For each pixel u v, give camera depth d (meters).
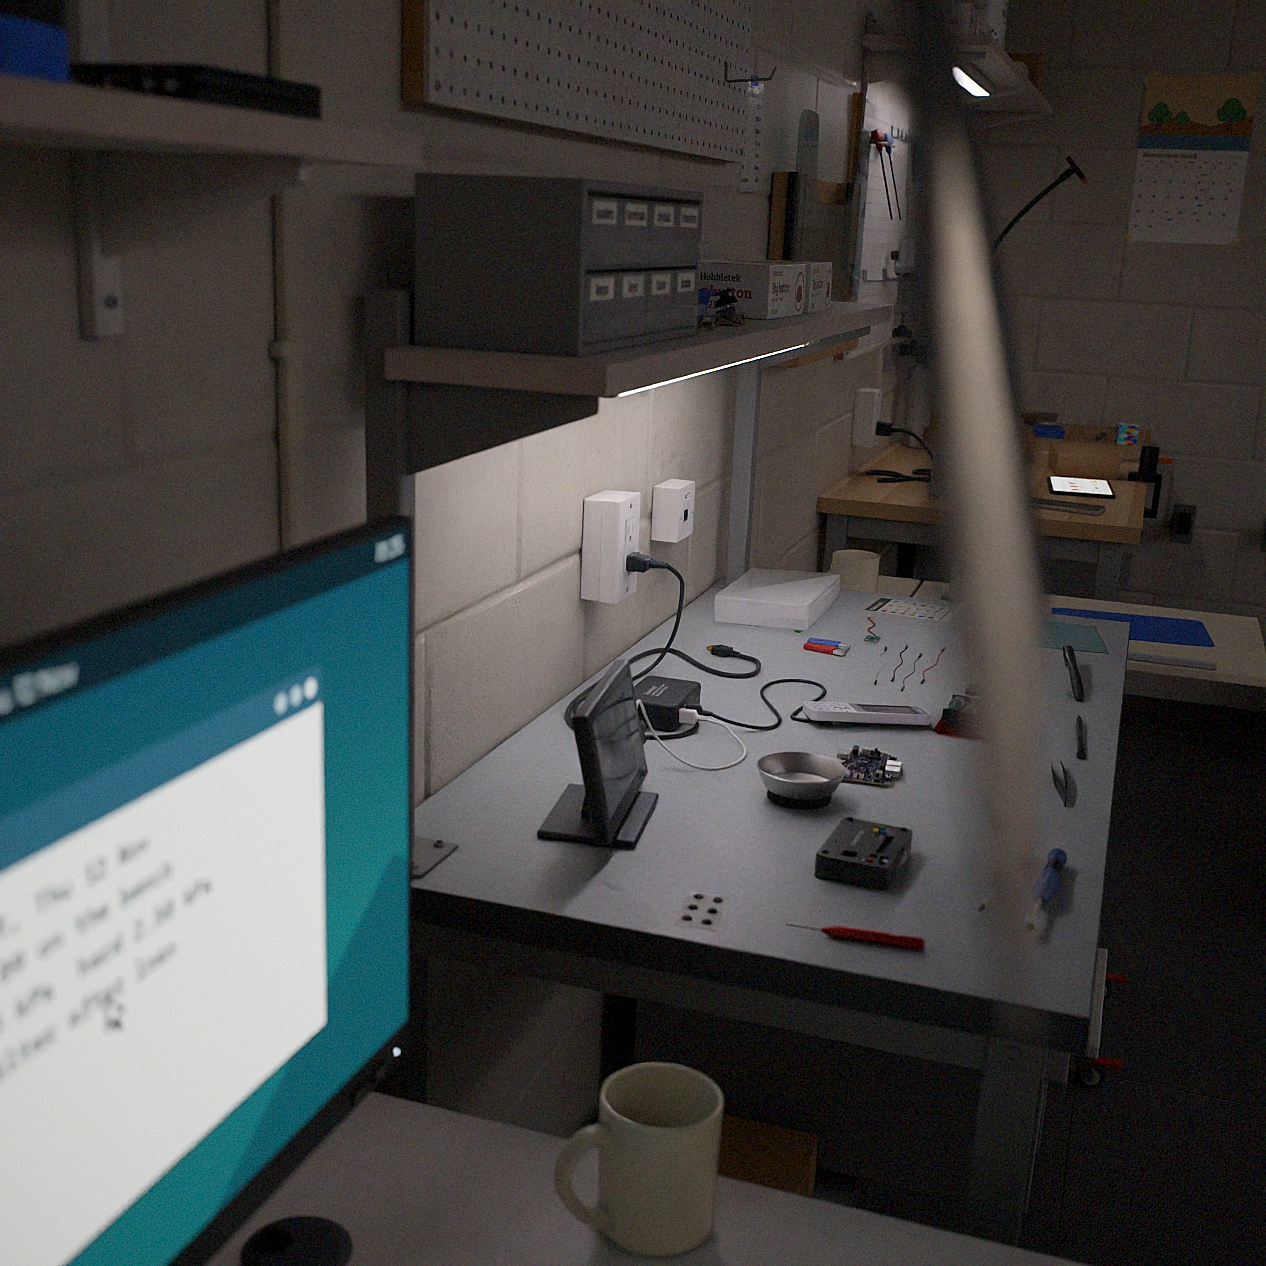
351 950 0.749
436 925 1.198
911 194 0.144
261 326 1.032
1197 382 4.165
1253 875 3.435
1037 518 0.330
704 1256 0.964
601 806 1.250
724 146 1.934
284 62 0.997
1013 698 0.191
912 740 1.594
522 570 1.534
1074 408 4.285
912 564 4.326
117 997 0.570
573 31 1.418
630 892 1.204
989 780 0.146
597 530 1.679
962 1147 1.852
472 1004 1.555
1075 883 1.257
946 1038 1.118
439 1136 1.078
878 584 2.741
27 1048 0.524
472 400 1.129
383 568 0.729
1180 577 4.302
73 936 0.540
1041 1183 2.280
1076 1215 2.208
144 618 0.554
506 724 1.546
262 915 0.663
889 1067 1.858
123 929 0.568
